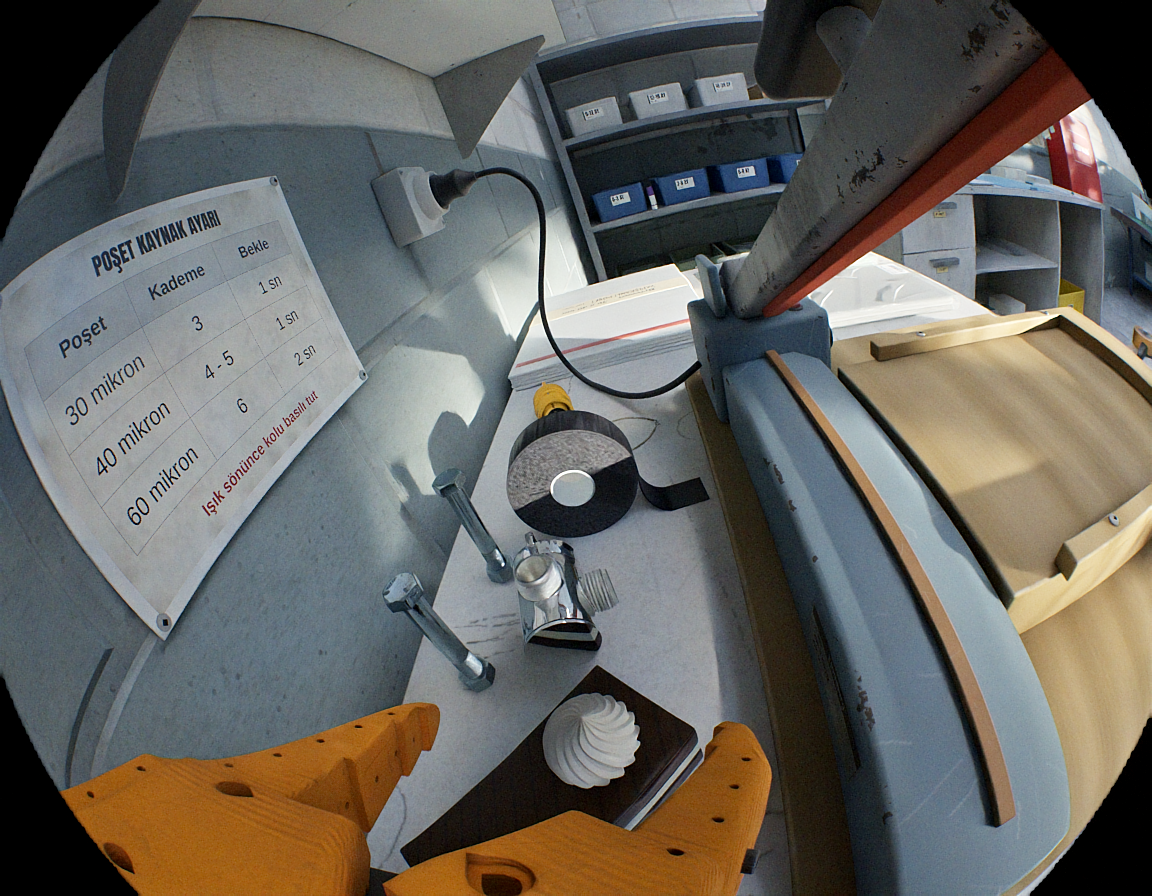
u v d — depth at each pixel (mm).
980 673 93
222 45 130
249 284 190
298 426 220
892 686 106
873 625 125
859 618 129
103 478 100
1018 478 143
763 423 235
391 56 353
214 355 165
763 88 111
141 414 122
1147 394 113
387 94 363
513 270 729
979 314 372
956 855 53
